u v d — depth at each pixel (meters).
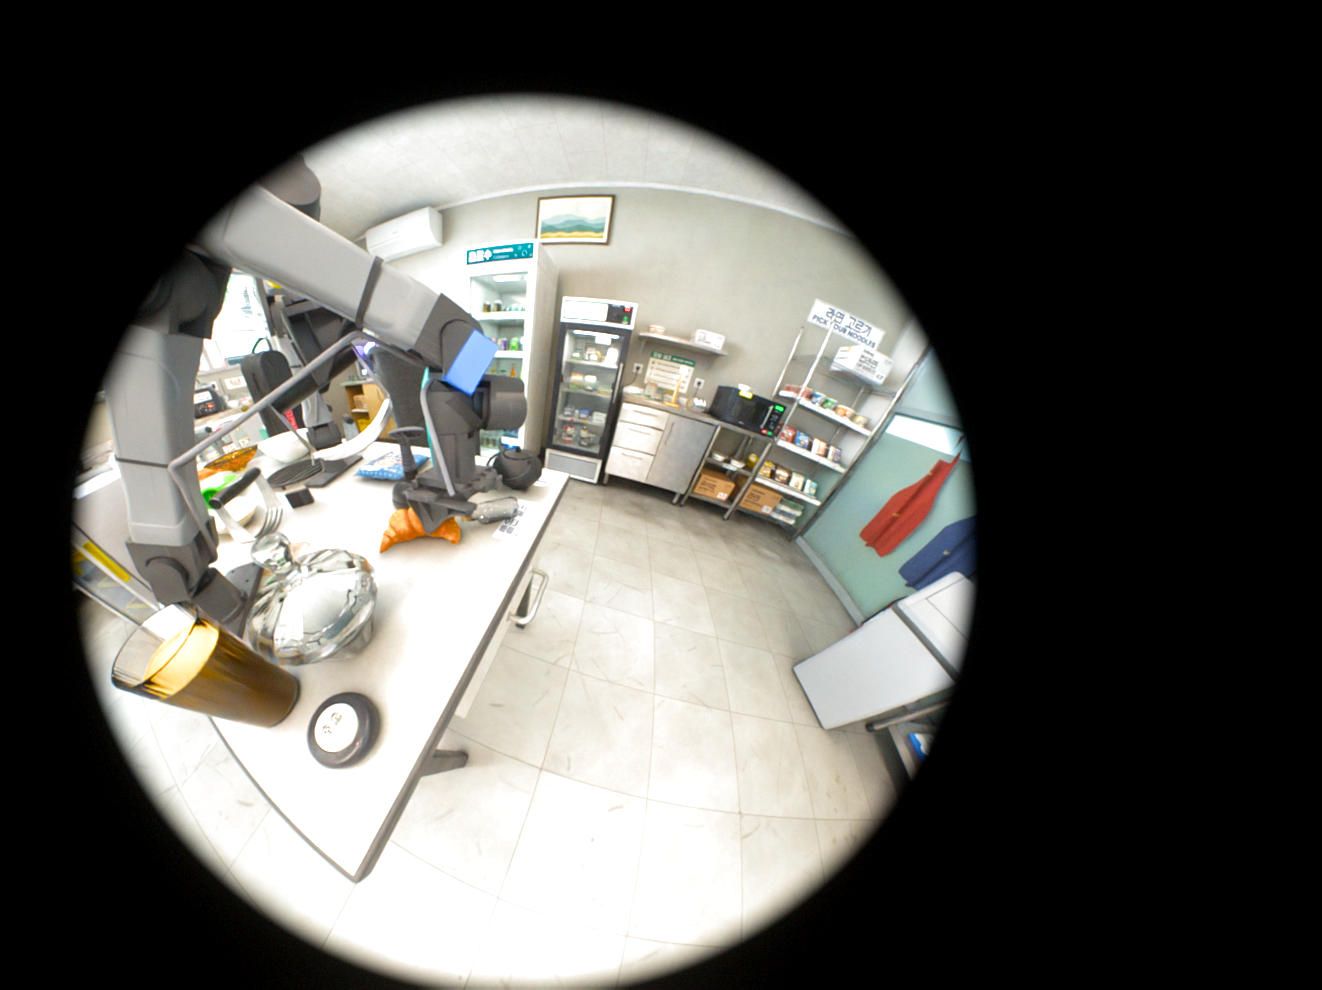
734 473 2.083
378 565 0.315
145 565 0.112
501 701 0.813
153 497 0.104
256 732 0.136
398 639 0.236
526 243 1.088
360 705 0.164
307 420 0.408
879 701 0.444
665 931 0.268
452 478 0.265
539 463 0.475
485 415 0.261
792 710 0.723
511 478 0.454
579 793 0.584
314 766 0.131
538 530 0.406
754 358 1.434
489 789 0.584
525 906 0.342
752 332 1.318
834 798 0.420
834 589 1.344
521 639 1.024
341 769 0.136
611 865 0.420
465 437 0.256
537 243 1.075
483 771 0.625
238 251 0.064
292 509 0.409
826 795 0.438
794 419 1.553
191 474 0.130
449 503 0.276
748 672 0.892
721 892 0.315
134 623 0.527
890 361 0.730
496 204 1.252
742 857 0.375
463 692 0.215
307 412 0.398
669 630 1.087
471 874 0.397
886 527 0.943
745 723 0.716
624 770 0.635
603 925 0.299
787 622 1.116
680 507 2.136
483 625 0.261
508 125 0.569
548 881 0.393
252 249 0.068
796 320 1.098
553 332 1.937
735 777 0.570
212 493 0.388
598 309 1.321
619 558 1.487
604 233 1.237
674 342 1.505
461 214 1.353
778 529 2.061
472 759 0.650
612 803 0.557
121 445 0.073
